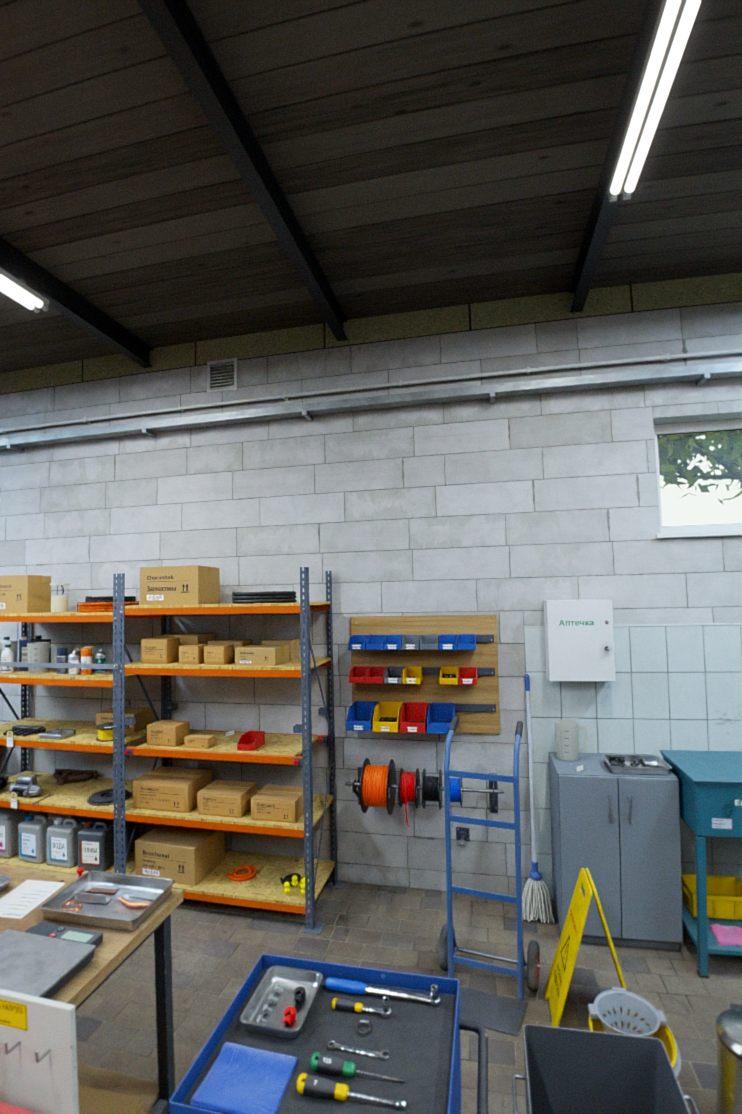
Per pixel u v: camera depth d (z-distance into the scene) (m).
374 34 1.675
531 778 3.001
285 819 2.930
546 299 3.250
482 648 3.198
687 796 2.501
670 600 2.999
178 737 3.176
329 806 3.362
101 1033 2.107
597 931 2.595
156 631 3.708
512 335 3.285
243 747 3.044
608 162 2.208
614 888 2.591
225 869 3.216
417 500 3.355
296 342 3.602
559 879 2.723
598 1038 1.500
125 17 1.589
